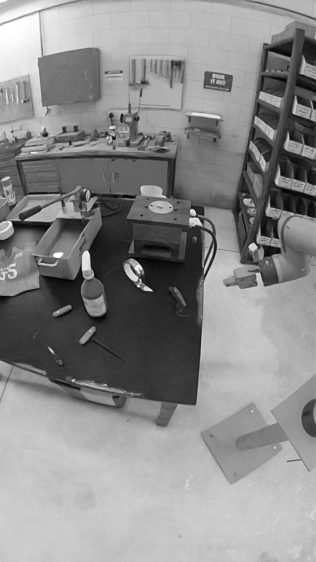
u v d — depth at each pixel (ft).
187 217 3.190
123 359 2.530
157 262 3.557
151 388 2.344
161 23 4.776
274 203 6.456
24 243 3.794
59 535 2.601
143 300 3.098
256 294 6.947
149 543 2.675
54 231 3.570
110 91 6.865
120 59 5.896
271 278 2.545
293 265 2.418
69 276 3.224
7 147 7.495
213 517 3.053
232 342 5.884
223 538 2.700
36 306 2.953
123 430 4.383
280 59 4.999
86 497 3.286
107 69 6.202
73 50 5.098
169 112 7.318
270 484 3.435
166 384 2.379
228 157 8.277
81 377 2.378
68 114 7.603
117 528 2.873
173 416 4.638
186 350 2.652
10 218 4.250
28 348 2.544
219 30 4.712
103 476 3.650
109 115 7.409
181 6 4.229
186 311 3.006
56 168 7.264
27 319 2.810
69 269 3.119
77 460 3.828
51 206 4.552
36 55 5.611
